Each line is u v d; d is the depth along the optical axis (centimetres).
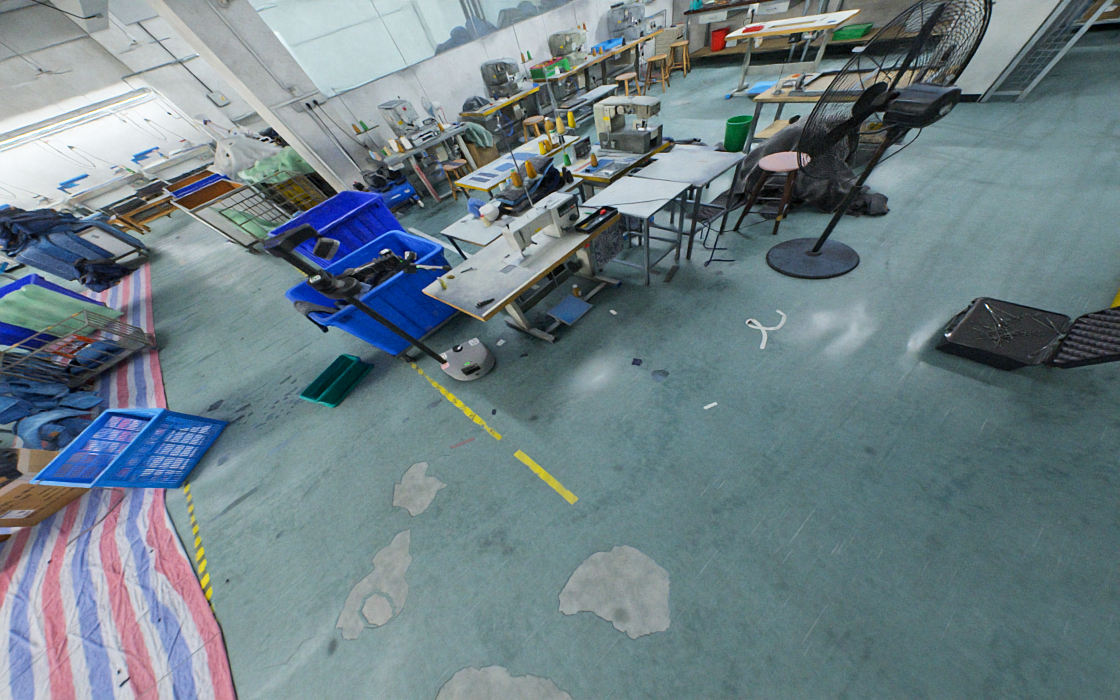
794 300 211.4
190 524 202.7
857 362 176.5
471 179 281.8
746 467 155.8
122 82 681.2
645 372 201.3
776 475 151.0
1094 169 226.8
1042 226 206.2
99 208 738.3
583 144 252.4
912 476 139.8
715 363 194.8
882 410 158.8
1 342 362.9
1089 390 145.7
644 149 234.9
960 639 109.2
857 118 153.0
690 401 183.0
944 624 112.0
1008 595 113.0
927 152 279.2
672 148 298.4
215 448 239.4
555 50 470.0
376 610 151.3
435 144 406.2
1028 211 216.1
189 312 391.5
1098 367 150.6
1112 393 143.1
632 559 142.6
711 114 429.1
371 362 262.5
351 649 143.9
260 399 263.2
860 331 187.6
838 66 439.0
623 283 257.3
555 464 176.9
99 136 702.2
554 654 128.6
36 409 288.5
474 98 426.6
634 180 217.7
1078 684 98.9
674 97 500.3
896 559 124.7
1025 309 163.8
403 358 244.1
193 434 252.0
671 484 158.2
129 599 180.4
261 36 293.4
